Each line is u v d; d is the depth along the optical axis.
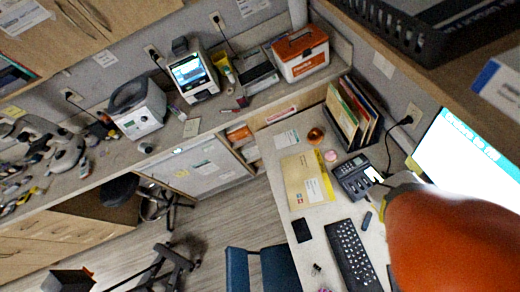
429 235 0.177
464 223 0.166
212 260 1.692
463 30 0.257
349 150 1.039
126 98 1.263
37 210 1.308
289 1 1.237
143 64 1.400
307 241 0.886
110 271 1.926
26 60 0.933
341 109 0.977
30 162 1.568
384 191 0.387
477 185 0.505
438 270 0.162
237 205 1.880
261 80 1.195
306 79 1.157
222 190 1.886
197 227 1.888
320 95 1.259
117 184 1.536
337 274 0.794
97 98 1.495
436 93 0.297
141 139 1.336
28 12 0.812
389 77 0.831
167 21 1.244
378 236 0.817
